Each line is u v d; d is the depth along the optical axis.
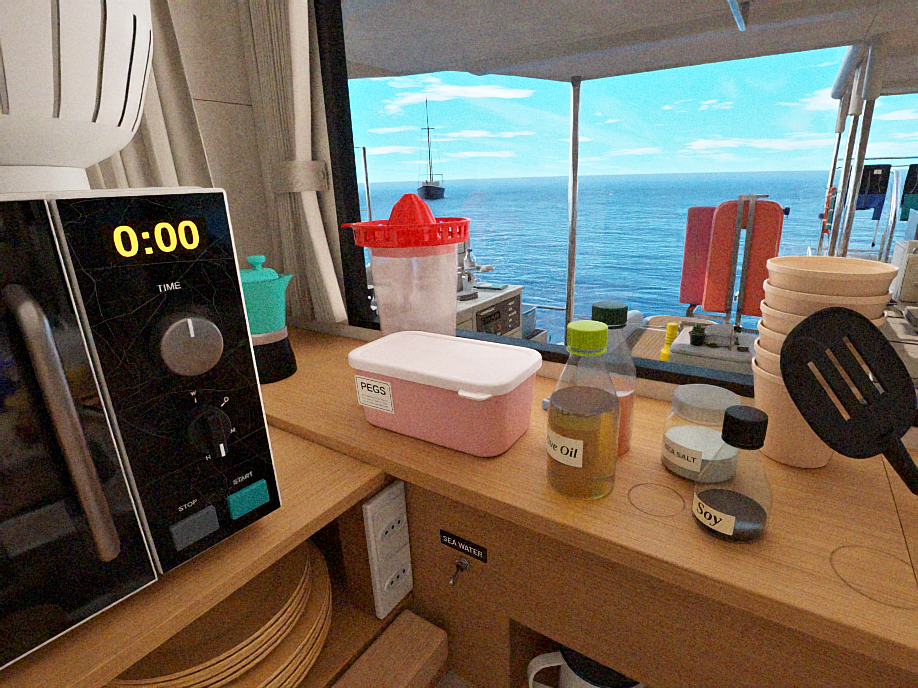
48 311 0.246
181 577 0.337
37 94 0.251
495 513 0.399
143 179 0.652
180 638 0.417
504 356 0.487
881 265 0.387
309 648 0.443
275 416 0.554
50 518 0.261
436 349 0.515
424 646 0.483
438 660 0.491
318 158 0.767
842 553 0.320
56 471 0.260
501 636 0.485
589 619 0.414
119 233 0.266
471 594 0.493
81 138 0.289
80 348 0.260
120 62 0.290
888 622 0.267
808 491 0.386
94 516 0.248
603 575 0.392
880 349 0.342
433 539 0.502
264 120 0.750
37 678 0.264
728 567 0.314
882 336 0.343
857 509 0.362
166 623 0.303
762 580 0.302
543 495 0.396
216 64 0.762
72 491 0.268
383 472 0.465
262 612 0.437
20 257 0.234
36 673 0.267
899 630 0.262
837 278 0.353
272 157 0.762
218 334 0.303
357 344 0.803
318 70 0.716
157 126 0.661
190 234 0.296
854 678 0.302
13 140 0.258
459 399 0.438
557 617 0.434
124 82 0.300
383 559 0.488
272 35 0.688
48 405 0.228
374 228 0.555
